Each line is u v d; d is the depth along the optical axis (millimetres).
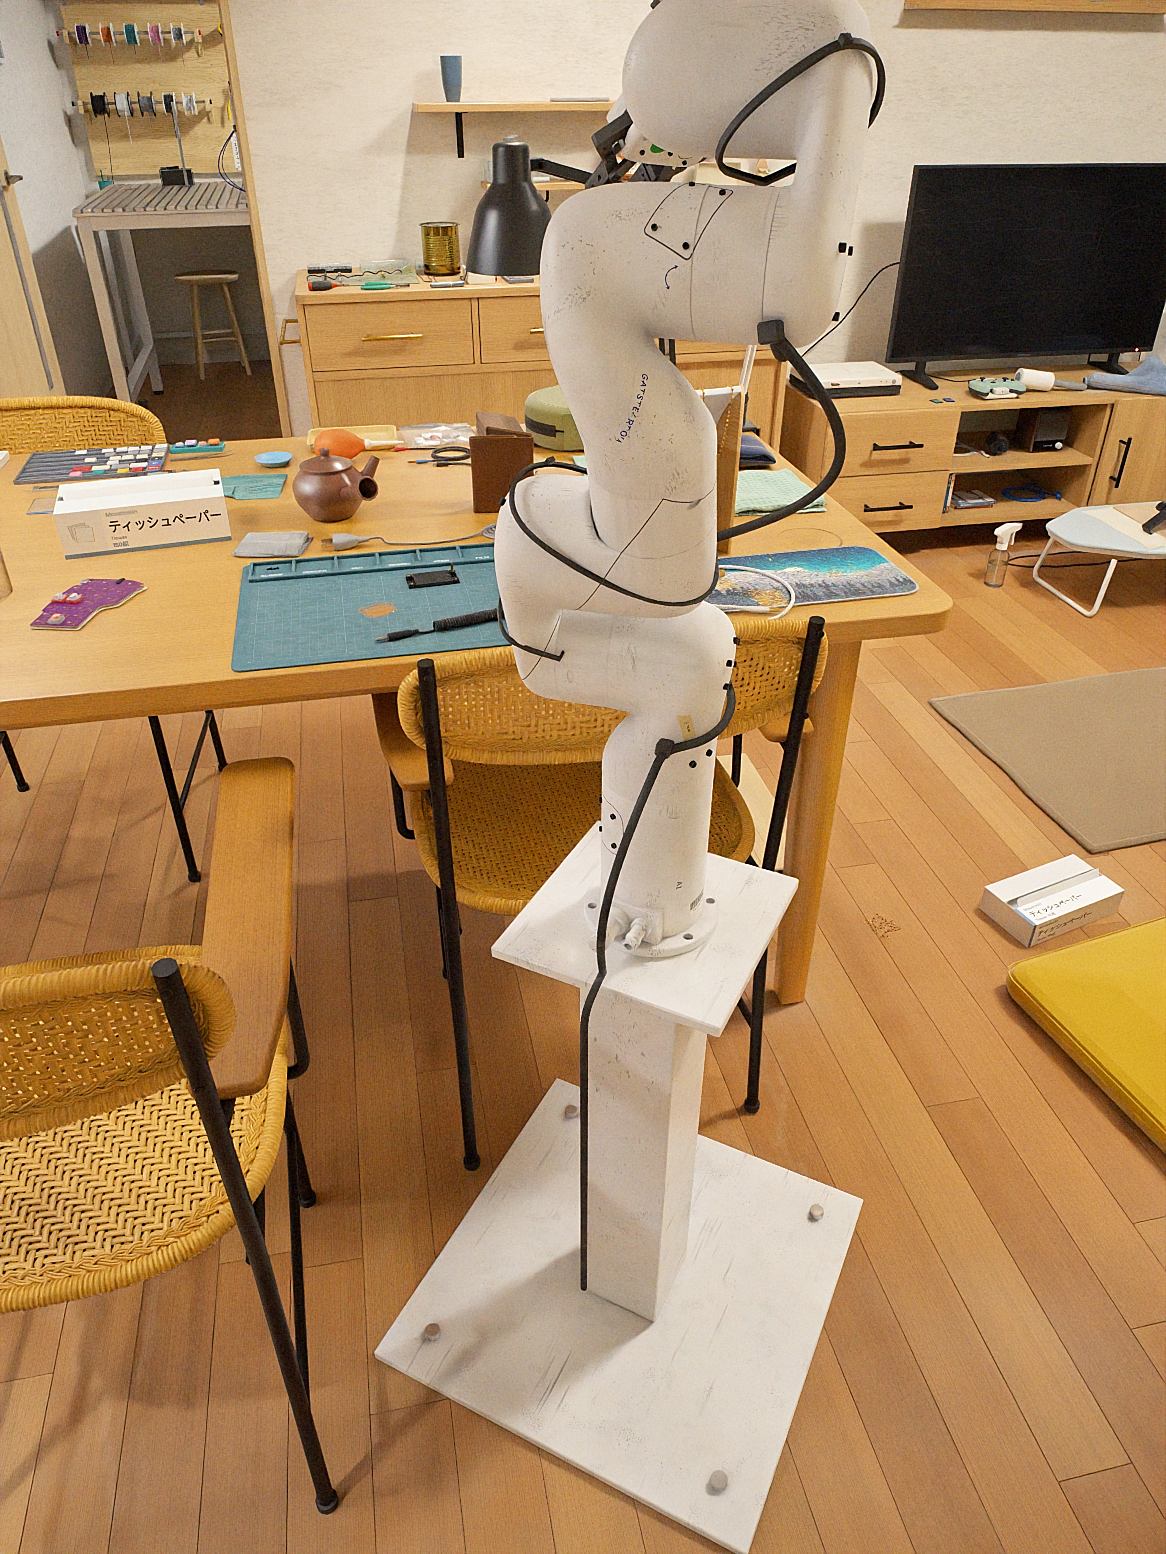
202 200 3906
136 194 4121
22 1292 864
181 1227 916
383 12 2657
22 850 2061
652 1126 1078
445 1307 1286
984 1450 1161
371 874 1999
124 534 1407
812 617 1120
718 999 902
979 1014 1701
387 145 2816
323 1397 1210
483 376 2801
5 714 1096
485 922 1886
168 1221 923
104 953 1197
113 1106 748
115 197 4031
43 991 665
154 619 1248
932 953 1818
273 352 3030
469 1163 1457
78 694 1101
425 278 2791
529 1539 1091
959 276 3081
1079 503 3311
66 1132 1002
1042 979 1683
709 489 687
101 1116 1017
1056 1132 1511
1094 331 3256
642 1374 1219
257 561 1394
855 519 1520
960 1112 1541
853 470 3049
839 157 578
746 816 1415
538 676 834
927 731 2426
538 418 1774
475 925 1880
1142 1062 1535
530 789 1477
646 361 629
